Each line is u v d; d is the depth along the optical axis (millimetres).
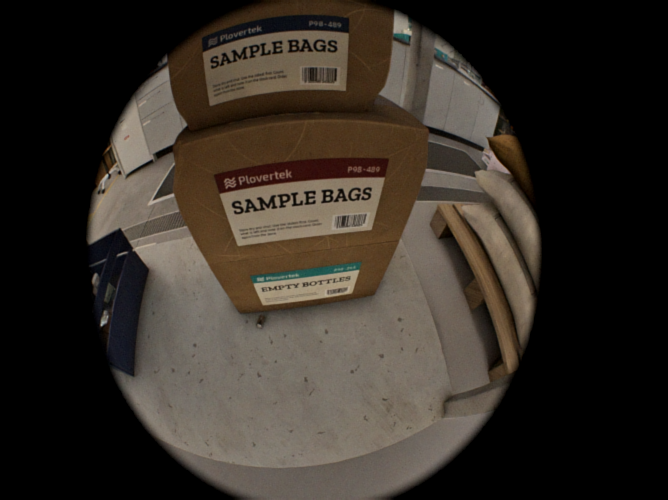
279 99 146
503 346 372
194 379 292
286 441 245
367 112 169
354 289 372
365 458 349
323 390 302
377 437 244
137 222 881
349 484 298
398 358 330
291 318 381
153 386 258
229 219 205
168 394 259
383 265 325
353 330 367
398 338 353
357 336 360
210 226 207
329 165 179
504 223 483
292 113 156
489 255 555
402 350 338
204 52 93
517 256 404
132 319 314
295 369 324
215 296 402
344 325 373
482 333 525
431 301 627
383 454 350
